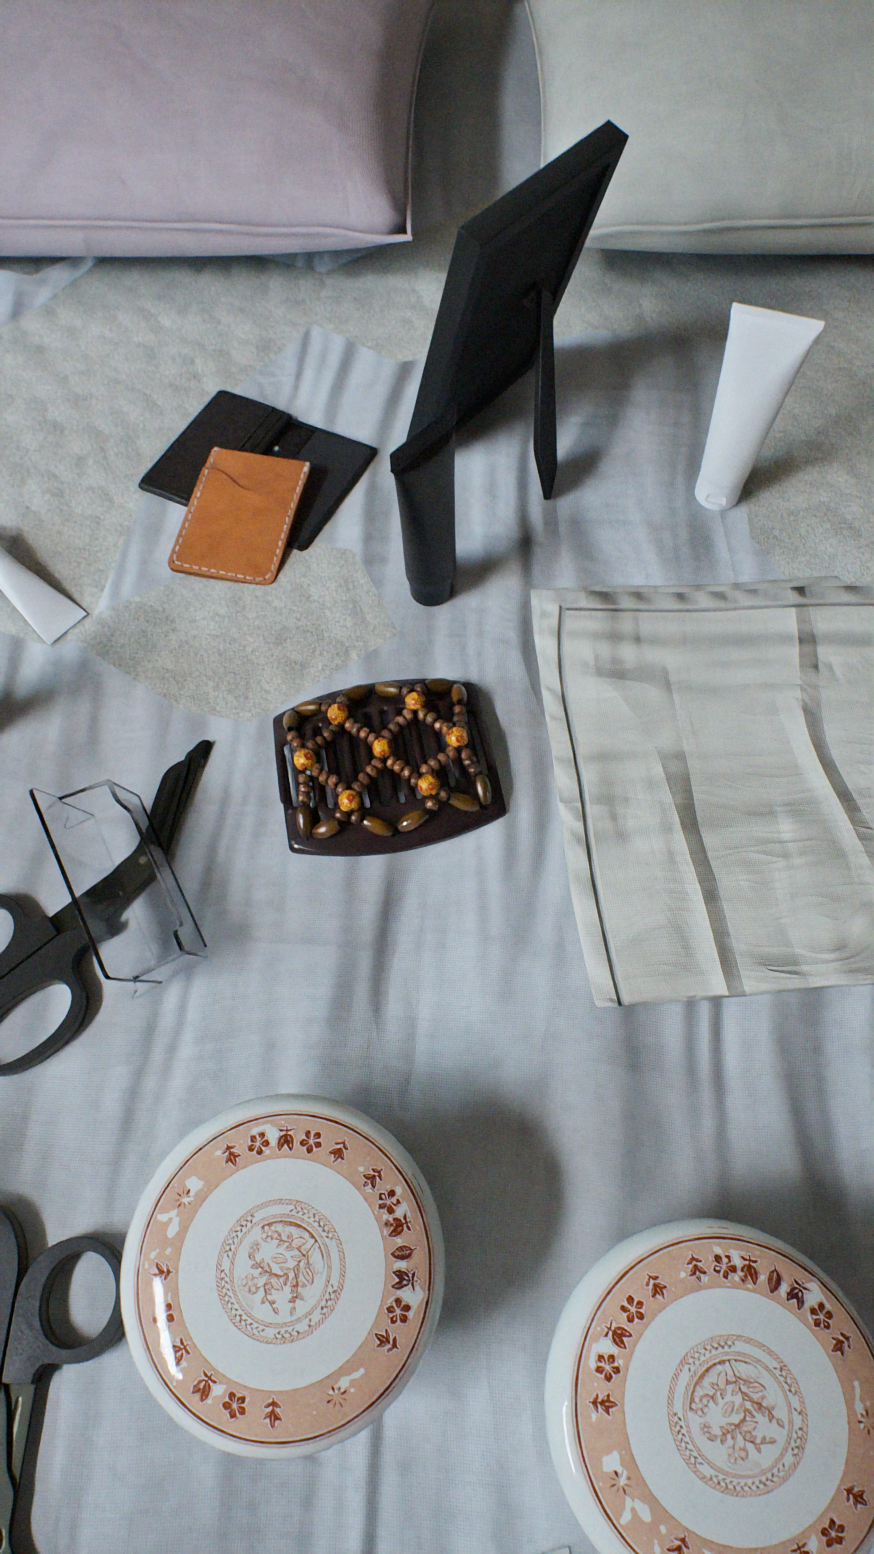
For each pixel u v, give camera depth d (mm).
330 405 610
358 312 652
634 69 584
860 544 538
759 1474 283
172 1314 312
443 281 663
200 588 541
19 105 581
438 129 763
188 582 544
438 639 519
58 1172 397
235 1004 428
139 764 489
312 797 477
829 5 578
